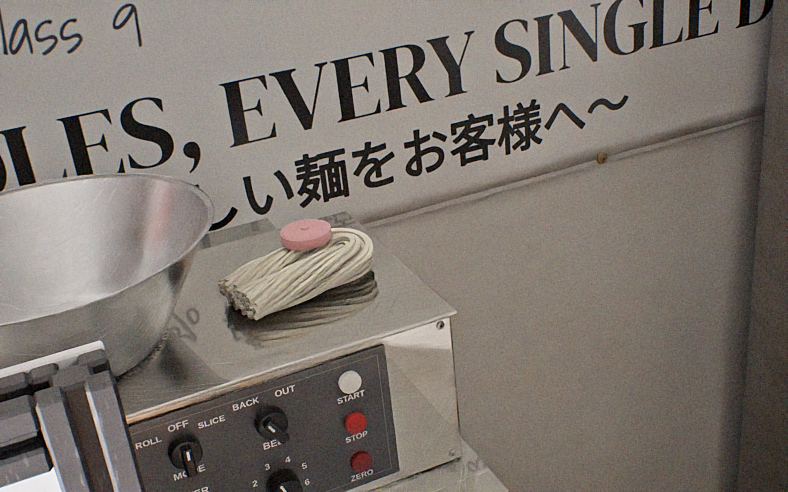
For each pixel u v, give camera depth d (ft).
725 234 6.729
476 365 6.246
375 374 2.750
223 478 2.669
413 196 5.524
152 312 2.524
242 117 4.935
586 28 5.581
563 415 6.740
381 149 5.325
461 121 5.466
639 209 6.319
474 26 5.281
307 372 2.652
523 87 5.552
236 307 2.910
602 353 6.671
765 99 6.356
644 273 6.551
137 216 3.031
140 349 2.607
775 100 5.972
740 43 6.090
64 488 1.190
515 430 6.605
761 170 6.249
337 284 2.944
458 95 5.398
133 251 3.029
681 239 6.575
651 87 5.931
